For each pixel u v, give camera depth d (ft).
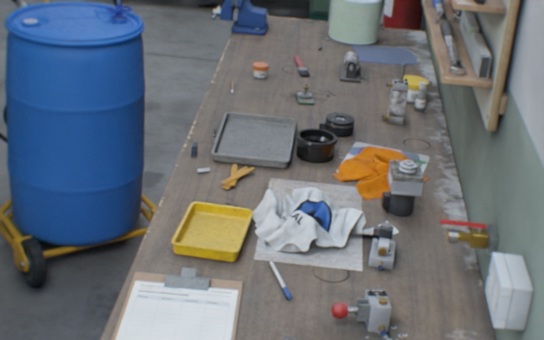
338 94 9.992
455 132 8.859
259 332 5.939
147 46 20.427
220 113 9.228
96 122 11.291
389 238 6.857
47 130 11.252
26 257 11.429
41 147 11.362
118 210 11.994
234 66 10.535
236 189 7.744
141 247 6.770
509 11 6.320
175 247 6.693
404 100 9.246
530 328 5.247
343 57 11.155
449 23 7.563
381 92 10.159
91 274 11.950
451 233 6.430
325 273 6.654
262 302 6.252
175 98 17.755
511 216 6.037
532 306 5.253
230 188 7.751
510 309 5.314
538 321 5.088
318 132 8.562
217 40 21.226
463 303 6.446
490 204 6.780
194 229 7.048
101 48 11.024
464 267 6.893
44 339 10.638
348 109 9.615
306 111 9.467
